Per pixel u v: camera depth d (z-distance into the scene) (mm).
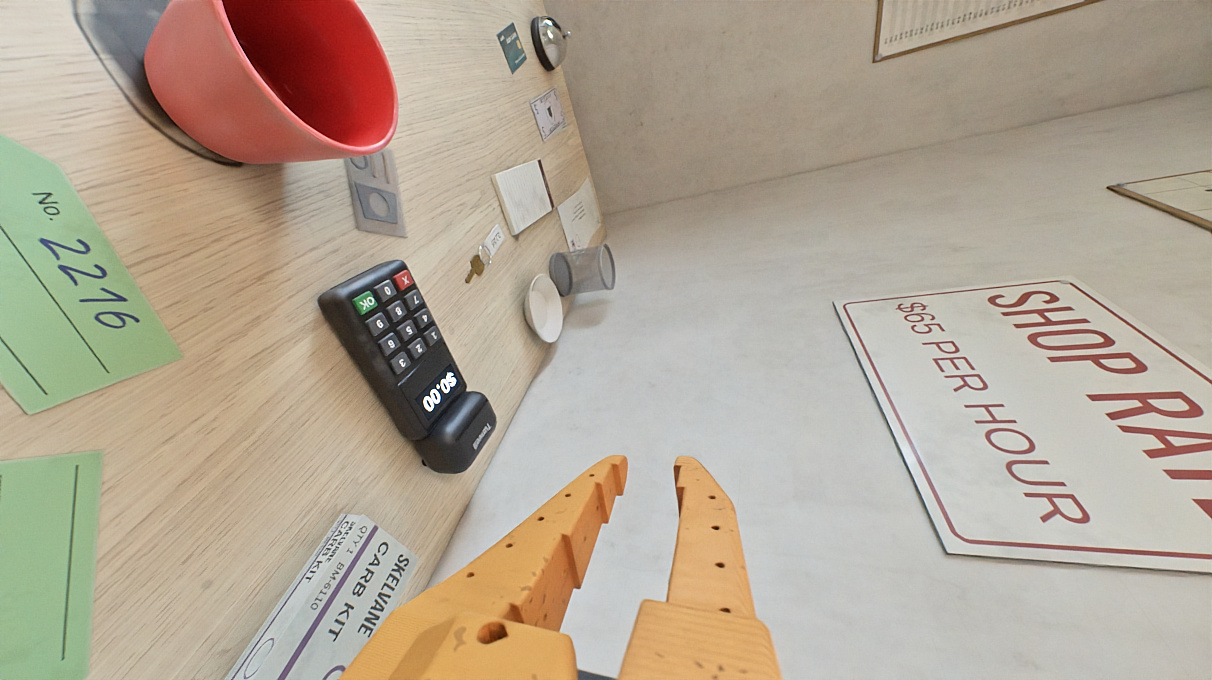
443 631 57
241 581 240
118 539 195
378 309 316
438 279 426
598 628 307
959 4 756
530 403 559
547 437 494
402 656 60
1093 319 399
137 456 204
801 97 906
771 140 972
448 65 474
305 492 280
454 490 421
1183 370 332
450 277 445
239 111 203
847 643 258
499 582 76
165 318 219
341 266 321
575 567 91
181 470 219
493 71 570
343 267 323
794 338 511
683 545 80
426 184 422
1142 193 537
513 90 621
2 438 166
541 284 621
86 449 188
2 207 171
